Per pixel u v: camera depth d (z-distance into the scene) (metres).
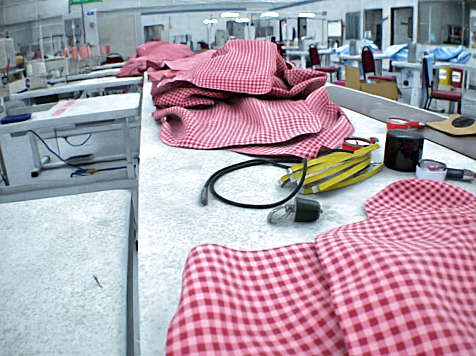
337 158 0.566
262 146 0.781
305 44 7.194
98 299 0.387
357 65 5.519
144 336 0.286
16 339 0.314
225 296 0.265
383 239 0.339
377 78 4.994
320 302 0.274
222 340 0.230
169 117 1.115
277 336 0.253
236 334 0.242
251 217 0.487
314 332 0.252
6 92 1.580
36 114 1.609
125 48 7.422
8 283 0.403
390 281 0.241
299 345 0.243
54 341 0.319
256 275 0.311
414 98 4.285
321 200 0.527
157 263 0.390
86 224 0.559
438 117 1.032
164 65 2.366
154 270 0.378
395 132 0.630
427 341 0.192
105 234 0.529
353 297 0.243
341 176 0.548
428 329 0.198
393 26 10.405
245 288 0.292
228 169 0.649
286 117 0.863
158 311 0.316
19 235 0.522
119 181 1.806
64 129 3.003
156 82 1.169
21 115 1.529
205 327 0.231
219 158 0.726
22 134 1.553
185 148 0.801
